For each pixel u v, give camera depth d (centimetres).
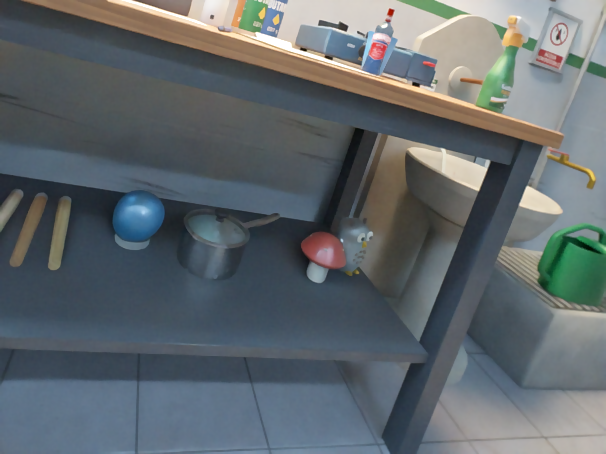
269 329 87.8
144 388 96.7
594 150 186.8
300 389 109.8
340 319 98.4
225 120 136.4
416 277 138.4
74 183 127.6
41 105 120.2
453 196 118.9
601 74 177.8
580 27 168.9
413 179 132.5
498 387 134.2
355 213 156.9
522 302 142.8
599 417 134.6
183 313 84.9
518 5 158.2
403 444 96.8
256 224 115.3
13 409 83.7
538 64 165.2
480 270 91.2
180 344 77.0
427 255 136.6
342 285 113.4
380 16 143.5
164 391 97.5
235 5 129.1
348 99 74.2
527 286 146.3
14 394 86.6
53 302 77.5
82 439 82.0
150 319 80.6
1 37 57.3
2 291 76.5
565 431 123.9
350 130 150.1
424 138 80.6
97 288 84.5
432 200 125.0
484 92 95.2
